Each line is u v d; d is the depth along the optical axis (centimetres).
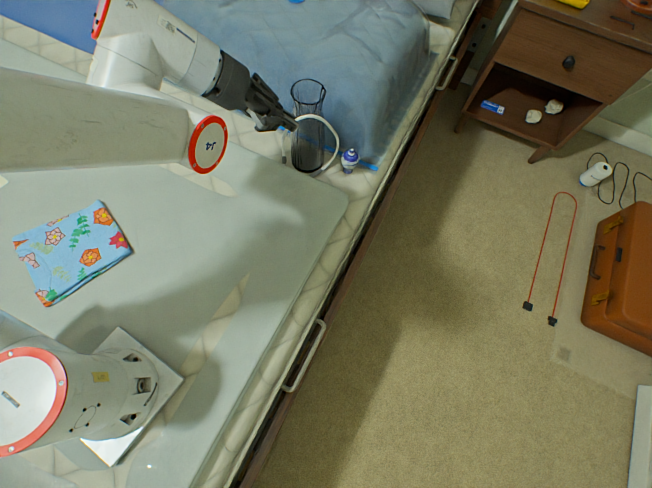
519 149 152.2
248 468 68.4
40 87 23.7
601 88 108.0
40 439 35.4
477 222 135.9
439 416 107.2
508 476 102.0
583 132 158.7
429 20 101.0
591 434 108.0
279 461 99.7
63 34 88.1
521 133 136.4
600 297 116.2
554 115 141.4
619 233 123.7
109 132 28.5
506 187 143.6
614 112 147.6
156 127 33.6
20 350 38.0
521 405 110.1
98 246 65.8
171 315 62.8
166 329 61.7
